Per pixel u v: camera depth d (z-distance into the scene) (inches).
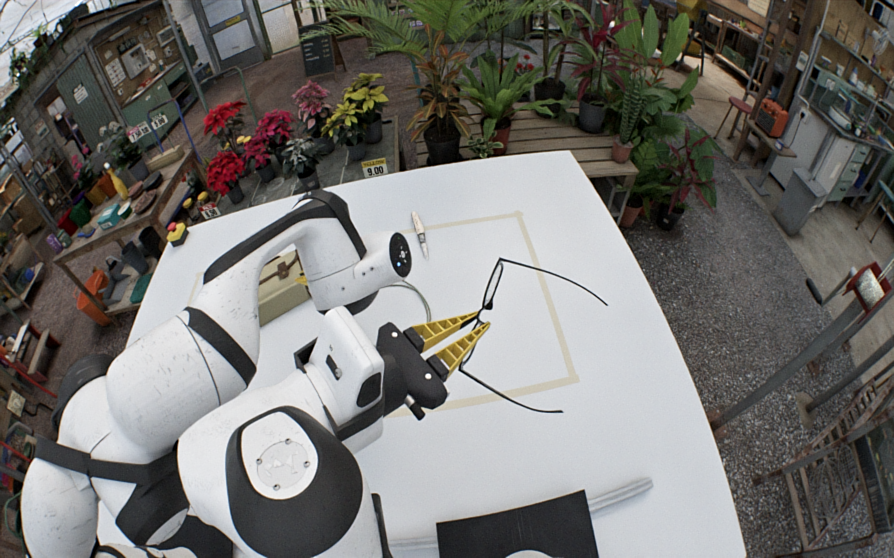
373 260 19.80
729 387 50.06
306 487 6.09
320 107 62.11
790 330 53.20
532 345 29.22
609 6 53.05
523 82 56.98
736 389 49.42
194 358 10.34
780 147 63.00
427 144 59.00
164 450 9.66
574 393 26.13
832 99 60.83
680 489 19.74
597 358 27.65
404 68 155.93
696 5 118.40
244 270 13.47
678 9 133.01
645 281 31.73
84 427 7.72
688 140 58.72
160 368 9.19
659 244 73.02
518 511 20.52
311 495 5.95
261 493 5.73
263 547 5.14
